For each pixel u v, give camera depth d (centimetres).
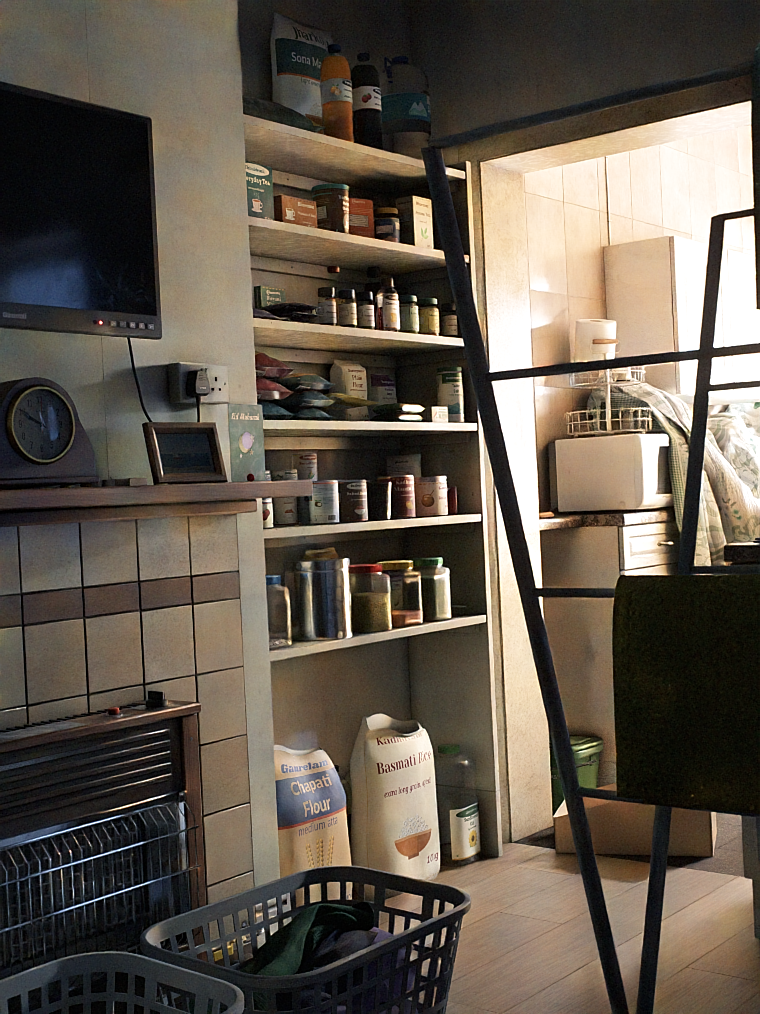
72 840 263.4
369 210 374.9
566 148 398.0
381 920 343.6
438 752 394.4
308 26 376.3
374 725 369.1
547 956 311.7
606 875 373.6
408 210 382.0
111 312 272.4
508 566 415.3
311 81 369.8
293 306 341.7
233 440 295.5
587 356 480.2
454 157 416.1
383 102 390.0
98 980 254.8
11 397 247.7
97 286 269.8
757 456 520.4
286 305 340.1
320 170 375.7
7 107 254.6
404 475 371.4
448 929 261.4
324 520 347.2
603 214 515.1
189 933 262.3
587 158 411.5
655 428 513.3
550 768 437.0
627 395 481.5
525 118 83.8
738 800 86.0
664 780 88.7
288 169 372.8
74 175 266.2
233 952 301.6
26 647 261.7
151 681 285.7
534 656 97.0
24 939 254.0
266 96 373.9
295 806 335.0
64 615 268.9
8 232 253.9
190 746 275.1
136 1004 262.5
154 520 287.7
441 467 404.1
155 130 295.3
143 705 275.8
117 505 274.9
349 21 402.4
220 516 302.6
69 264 264.6
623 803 392.5
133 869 273.6
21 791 243.8
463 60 412.7
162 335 295.0
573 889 362.1
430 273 401.9
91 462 260.6
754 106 73.5
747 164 617.5
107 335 272.5
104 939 266.7
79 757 254.3
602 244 513.8
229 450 309.6
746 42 357.0
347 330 351.8
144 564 285.2
